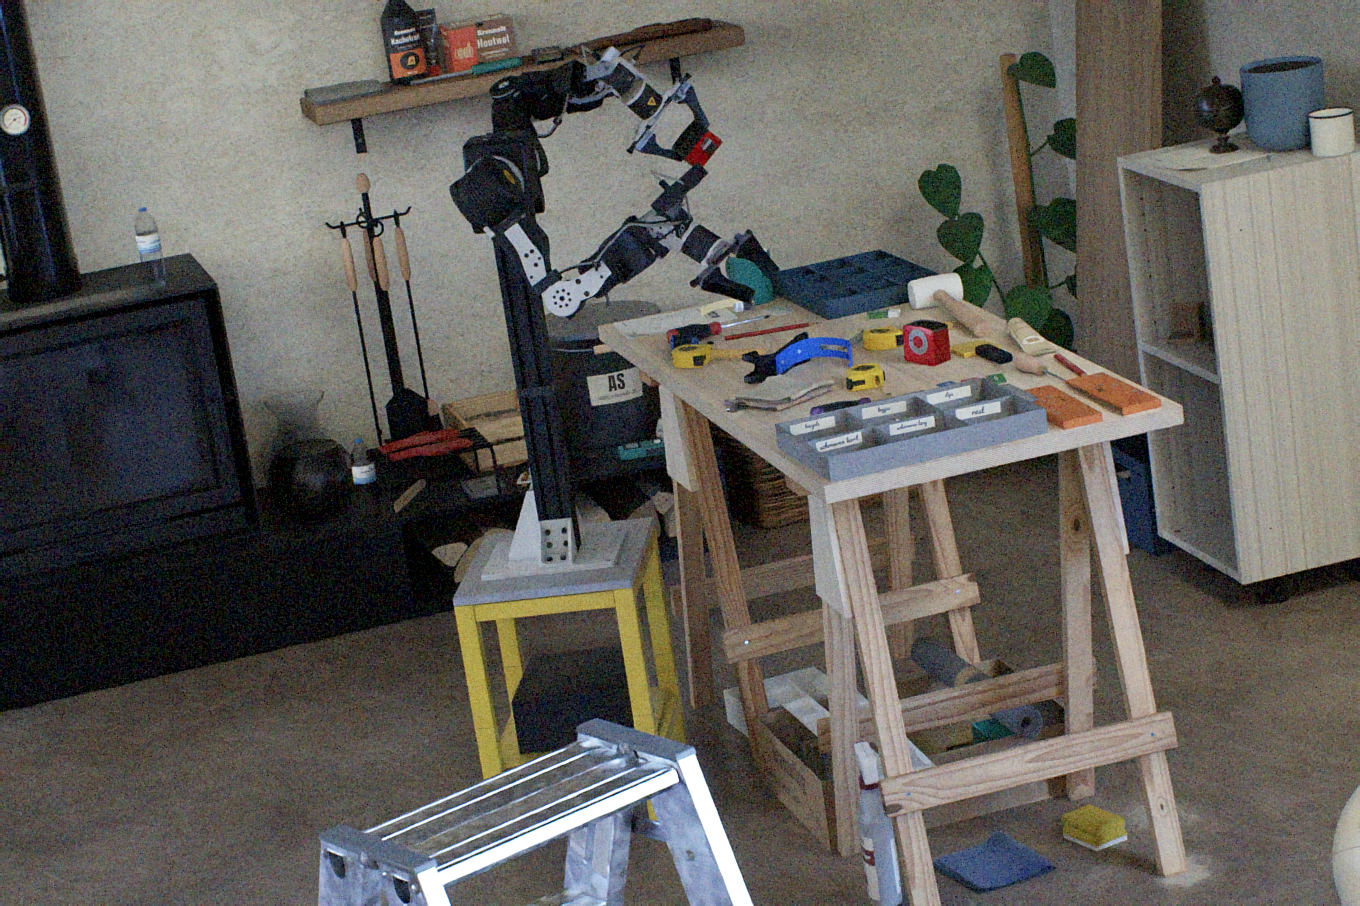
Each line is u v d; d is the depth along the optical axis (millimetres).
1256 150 6440
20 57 6981
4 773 6649
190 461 7100
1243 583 6430
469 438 7313
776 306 6173
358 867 3870
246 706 6832
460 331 7657
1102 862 5423
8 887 6038
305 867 5918
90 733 6812
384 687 6819
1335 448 6419
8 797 6508
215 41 7351
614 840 4158
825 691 6015
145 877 5986
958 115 7877
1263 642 6312
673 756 3996
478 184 5514
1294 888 5215
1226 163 6362
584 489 7813
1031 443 5063
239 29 7360
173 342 7031
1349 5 6382
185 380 7057
